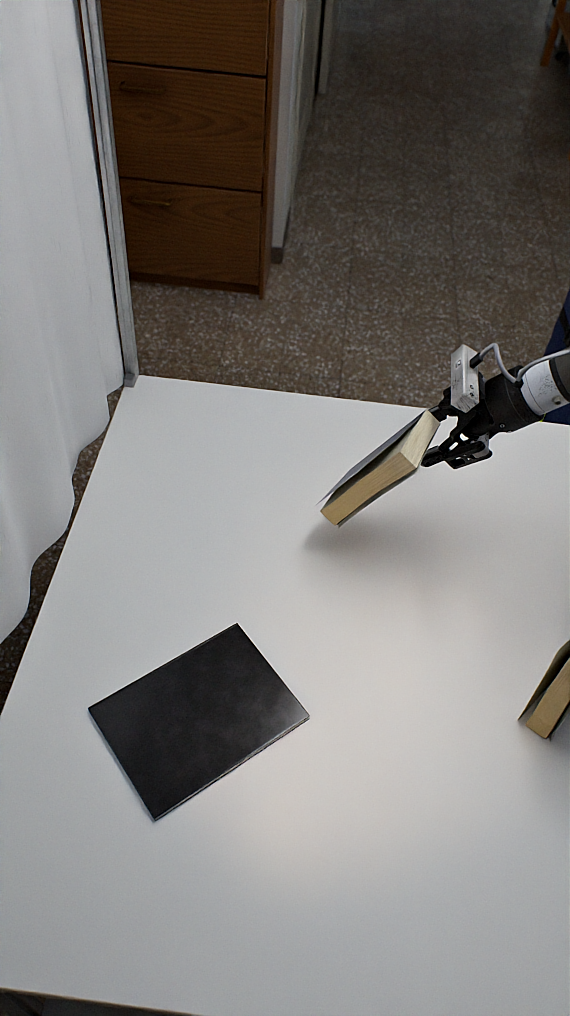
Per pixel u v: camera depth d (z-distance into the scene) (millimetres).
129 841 905
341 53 4422
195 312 2749
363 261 3026
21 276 921
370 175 3489
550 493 1306
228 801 942
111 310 1304
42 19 889
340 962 837
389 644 1098
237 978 822
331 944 848
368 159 3589
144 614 1107
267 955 837
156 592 1132
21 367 960
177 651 1071
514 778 981
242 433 1358
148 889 873
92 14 983
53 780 946
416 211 3302
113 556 1170
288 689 1032
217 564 1171
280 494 1270
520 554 1217
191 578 1152
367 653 1086
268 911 865
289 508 1252
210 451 1325
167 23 2160
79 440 1291
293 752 987
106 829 913
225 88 2272
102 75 1037
